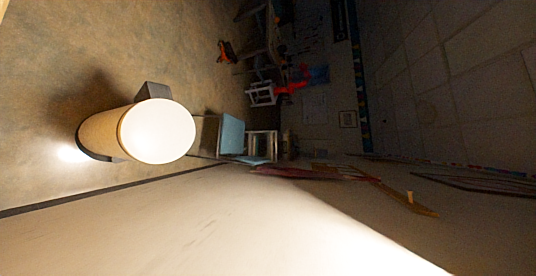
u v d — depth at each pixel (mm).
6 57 516
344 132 4060
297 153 2981
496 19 1217
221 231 410
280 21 5479
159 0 1076
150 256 317
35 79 569
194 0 1425
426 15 1905
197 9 1459
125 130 427
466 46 1453
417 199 679
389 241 380
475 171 1420
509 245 373
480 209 583
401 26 2398
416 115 2161
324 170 1315
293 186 846
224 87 1872
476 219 503
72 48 663
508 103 1165
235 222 457
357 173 1204
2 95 506
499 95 1216
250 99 2708
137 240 367
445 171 1431
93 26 732
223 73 1864
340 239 385
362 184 915
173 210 528
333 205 596
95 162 717
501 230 440
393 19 2607
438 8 1728
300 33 5242
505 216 529
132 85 884
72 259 305
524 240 395
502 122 1207
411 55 2205
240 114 2278
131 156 458
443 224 467
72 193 644
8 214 475
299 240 378
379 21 3081
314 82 6344
